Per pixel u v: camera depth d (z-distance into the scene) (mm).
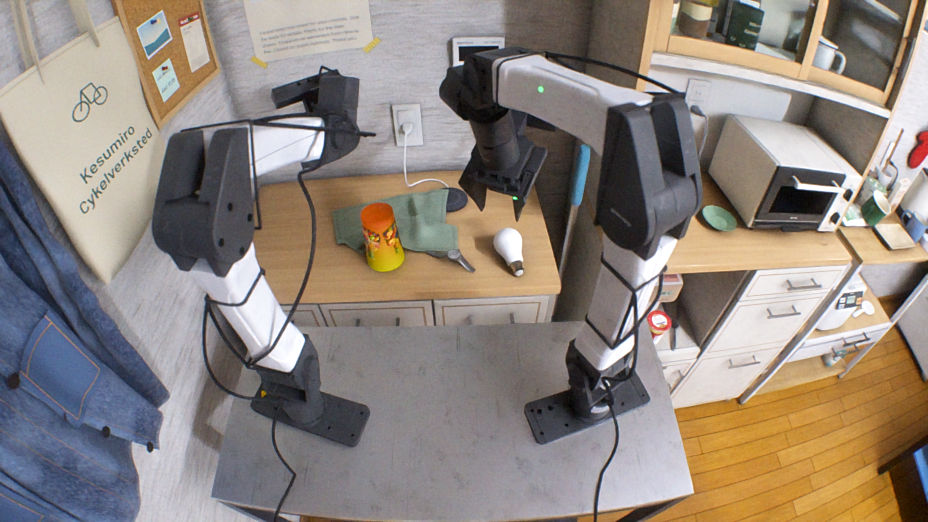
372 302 863
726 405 1485
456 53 887
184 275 763
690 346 1133
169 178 333
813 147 833
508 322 922
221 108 891
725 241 893
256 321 435
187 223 327
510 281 852
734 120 900
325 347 711
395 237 844
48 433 311
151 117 564
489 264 886
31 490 261
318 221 1002
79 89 373
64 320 399
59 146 360
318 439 594
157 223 333
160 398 574
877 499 1023
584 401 543
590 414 576
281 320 489
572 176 1132
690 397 1364
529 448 581
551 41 881
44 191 344
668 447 562
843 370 1431
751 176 863
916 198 886
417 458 575
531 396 640
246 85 916
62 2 333
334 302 864
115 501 403
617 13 676
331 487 541
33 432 286
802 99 912
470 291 842
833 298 970
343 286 854
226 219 336
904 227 942
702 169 1108
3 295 281
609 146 324
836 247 873
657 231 335
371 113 1010
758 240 894
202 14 721
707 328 1087
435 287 847
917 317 1426
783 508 1137
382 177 1121
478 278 860
